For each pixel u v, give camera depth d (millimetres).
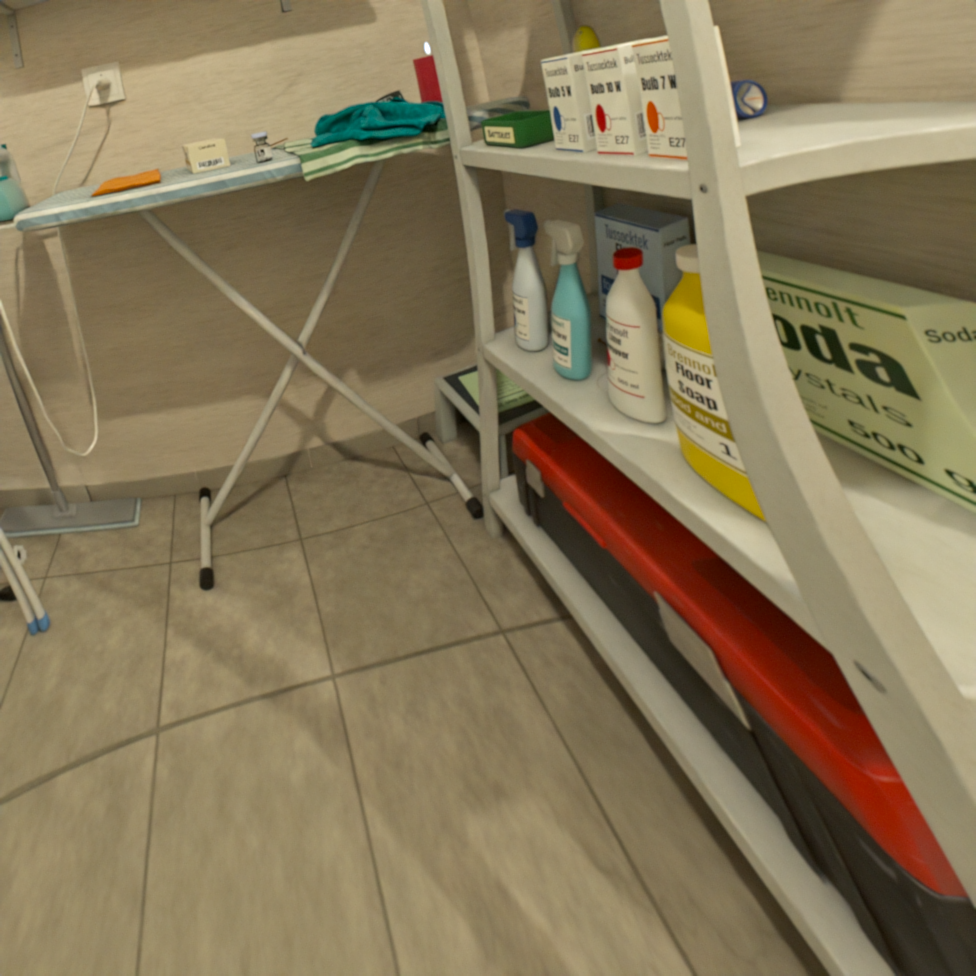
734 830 502
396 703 646
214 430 1262
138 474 1251
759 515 401
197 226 1275
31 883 607
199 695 696
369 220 1289
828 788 440
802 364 464
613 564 576
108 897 583
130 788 635
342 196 1288
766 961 522
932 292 456
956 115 368
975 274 436
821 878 484
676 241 616
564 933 526
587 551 621
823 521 330
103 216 897
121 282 1265
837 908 475
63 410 1250
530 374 700
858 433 447
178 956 548
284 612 796
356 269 1285
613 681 642
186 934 554
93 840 613
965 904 415
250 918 550
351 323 1281
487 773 590
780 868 485
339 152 902
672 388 449
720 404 402
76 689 739
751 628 473
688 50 345
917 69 427
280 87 1290
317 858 565
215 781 620
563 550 680
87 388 1254
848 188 477
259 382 1269
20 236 1260
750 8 522
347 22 1300
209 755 640
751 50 530
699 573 507
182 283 1270
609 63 486
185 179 943
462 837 562
